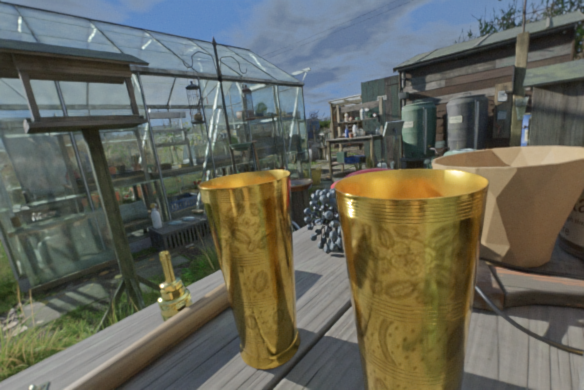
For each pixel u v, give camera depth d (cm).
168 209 287.9
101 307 177.1
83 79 139.9
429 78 488.1
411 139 471.6
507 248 29.5
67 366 23.6
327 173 618.5
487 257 31.4
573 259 31.0
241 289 19.3
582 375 17.8
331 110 1324.9
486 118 409.3
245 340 21.0
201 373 21.3
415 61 493.7
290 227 20.3
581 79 149.1
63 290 205.4
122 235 138.9
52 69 107.1
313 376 19.9
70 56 105.3
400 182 16.6
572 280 24.8
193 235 269.1
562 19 405.6
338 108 566.6
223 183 22.9
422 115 452.7
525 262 29.5
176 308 27.3
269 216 18.2
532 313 23.6
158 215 263.6
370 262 11.8
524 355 19.7
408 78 511.9
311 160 878.5
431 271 10.8
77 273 218.6
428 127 456.6
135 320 28.9
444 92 477.1
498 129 404.5
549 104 164.0
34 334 142.5
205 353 23.3
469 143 415.9
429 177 15.7
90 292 197.9
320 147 838.5
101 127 130.6
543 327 22.0
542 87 164.4
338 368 20.4
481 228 11.2
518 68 225.9
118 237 137.6
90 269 225.0
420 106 452.5
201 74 303.0
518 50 223.3
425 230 10.3
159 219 264.6
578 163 24.7
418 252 10.6
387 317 12.1
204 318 26.1
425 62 475.4
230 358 22.4
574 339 20.5
